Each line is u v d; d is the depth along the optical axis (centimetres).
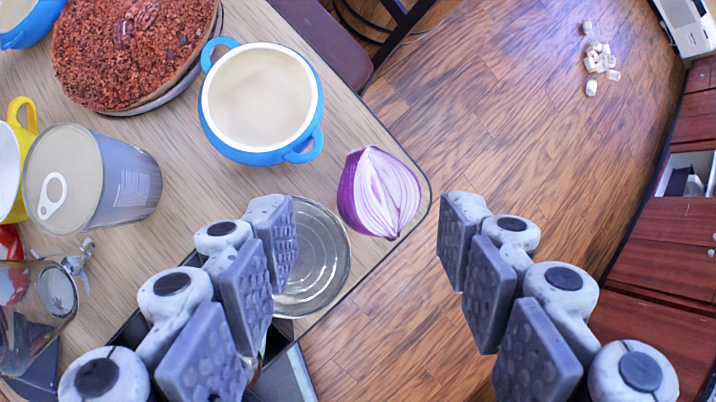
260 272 7.0
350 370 107.2
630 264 115.0
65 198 15.3
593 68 125.8
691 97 137.5
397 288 110.0
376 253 30.8
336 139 29.7
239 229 7.5
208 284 5.5
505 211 119.2
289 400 78.6
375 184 25.9
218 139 22.3
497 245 6.9
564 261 127.8
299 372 79.3
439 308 114.1
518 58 120.0
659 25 157.1
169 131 26.3
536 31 122.6
